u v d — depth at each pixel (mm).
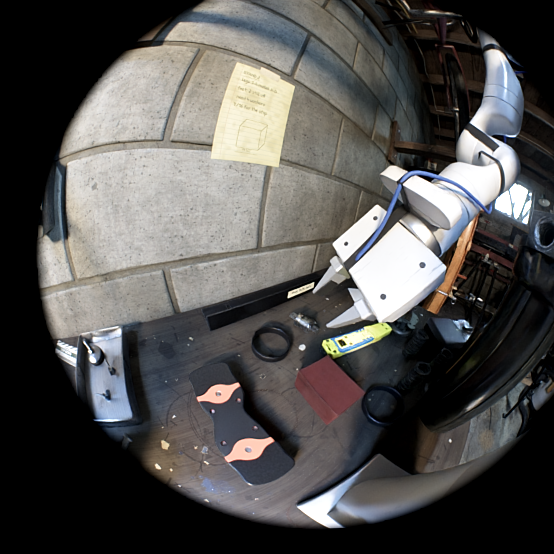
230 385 145
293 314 313
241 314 279
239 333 252
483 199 115
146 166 132
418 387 185
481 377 78
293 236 421
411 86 634
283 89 223
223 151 215
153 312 201
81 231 63
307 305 373
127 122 71
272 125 253
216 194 241
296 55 186
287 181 341
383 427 125
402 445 91
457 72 166
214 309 283
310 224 452
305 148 336
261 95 204
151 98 79
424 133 1137
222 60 114
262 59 156
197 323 239
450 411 90
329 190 456
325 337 289
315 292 220
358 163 512
